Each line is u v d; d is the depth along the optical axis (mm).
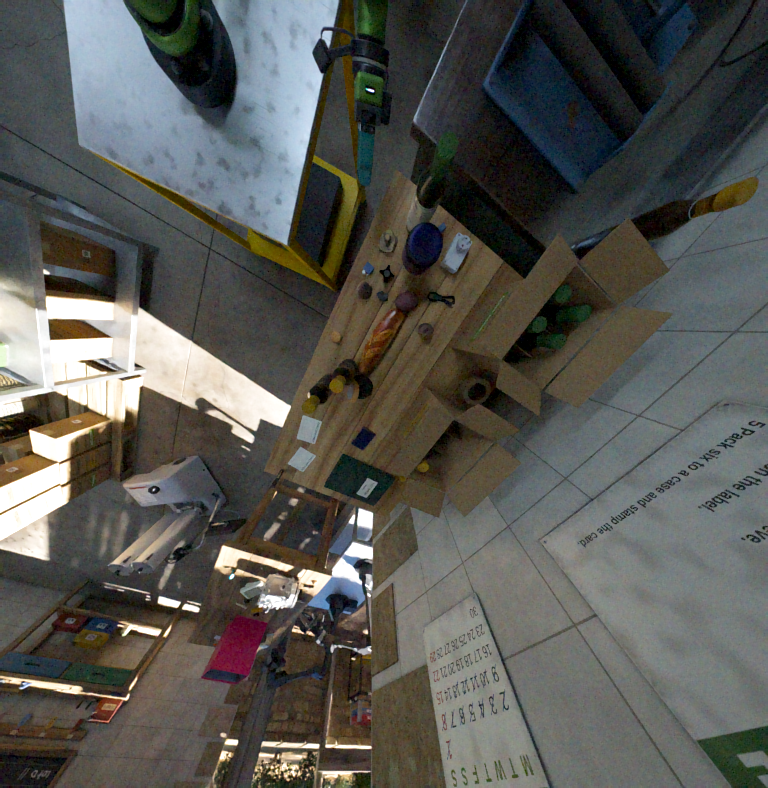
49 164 1006
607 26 327
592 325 424
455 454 642
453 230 572
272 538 2339
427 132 446
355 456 897
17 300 832
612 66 356
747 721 196
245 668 1326
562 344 444
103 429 1468
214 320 1356
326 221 967
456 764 378
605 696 280
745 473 261
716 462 285
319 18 391
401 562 827
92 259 1011
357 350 708
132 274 1130
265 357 1472
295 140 466
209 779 2222
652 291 467
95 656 2471
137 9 315
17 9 802
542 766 297
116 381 1372
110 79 414
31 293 824
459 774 367
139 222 1122
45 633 2373
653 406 379
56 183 1037
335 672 3473
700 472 294
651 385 395
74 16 377
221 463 1861
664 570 283
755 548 233
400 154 1045
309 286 1293
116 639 2646
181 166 477
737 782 187
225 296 1298
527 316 392
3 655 1955
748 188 295
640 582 296
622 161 473
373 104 333
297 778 8489
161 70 412
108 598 2850
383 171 1072
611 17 321
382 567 929
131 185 1055
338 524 2043
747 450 267
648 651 264
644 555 305
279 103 440
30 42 840
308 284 1288
